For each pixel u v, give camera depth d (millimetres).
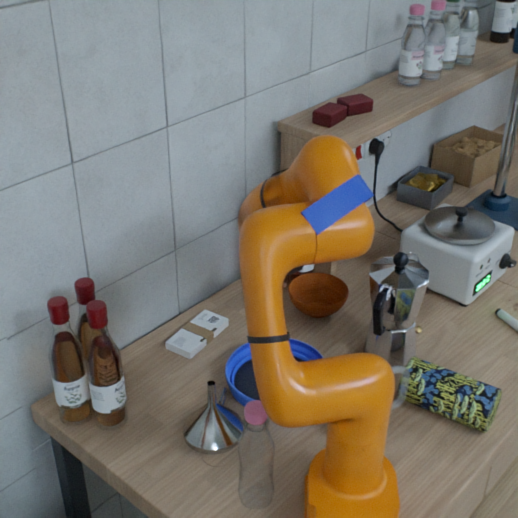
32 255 1195
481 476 1188
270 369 903
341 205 929
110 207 1285
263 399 924
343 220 926
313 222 918
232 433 1196
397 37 1786
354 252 945
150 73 1245
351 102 1528
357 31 1652
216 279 1587
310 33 1529
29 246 1184
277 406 908
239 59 1397
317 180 946
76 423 1242
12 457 1316
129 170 1288
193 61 1309
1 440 1281
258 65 1443
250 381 1325
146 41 1214
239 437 1202
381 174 1884
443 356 1393
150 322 1473
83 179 1218
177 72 1290
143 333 1469
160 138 1316
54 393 1303
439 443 1208
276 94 1517
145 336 1440
